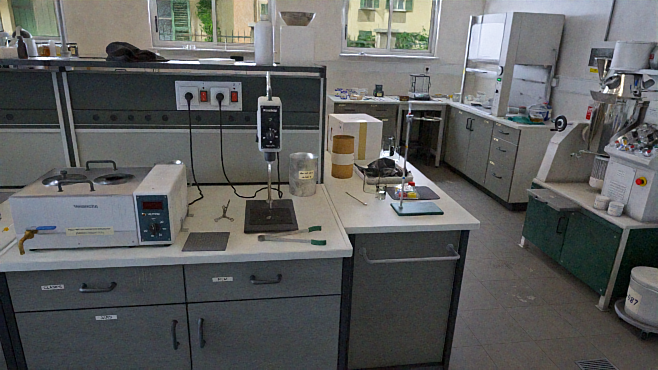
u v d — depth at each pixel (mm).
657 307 2487
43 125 1953
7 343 1495
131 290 1506
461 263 1930
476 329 2596
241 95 2047
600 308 2840
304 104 2114
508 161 4418
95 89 1940
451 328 2041
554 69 4559
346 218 1833
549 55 4551
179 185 1623
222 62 1970
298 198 2042
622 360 2376
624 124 2922
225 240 1579
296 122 2136
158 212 1465
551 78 4639
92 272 1462
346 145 2302
